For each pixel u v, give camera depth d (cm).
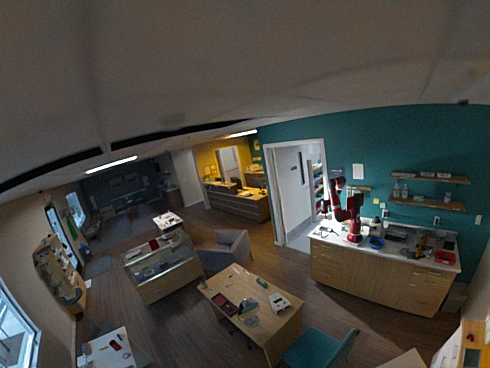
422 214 154.4
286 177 348.6
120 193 845.3
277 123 279.2
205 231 503.0
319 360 107.0
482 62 13.7
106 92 27.0
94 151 91.5
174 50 21.9
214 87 46.3
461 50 14.5
